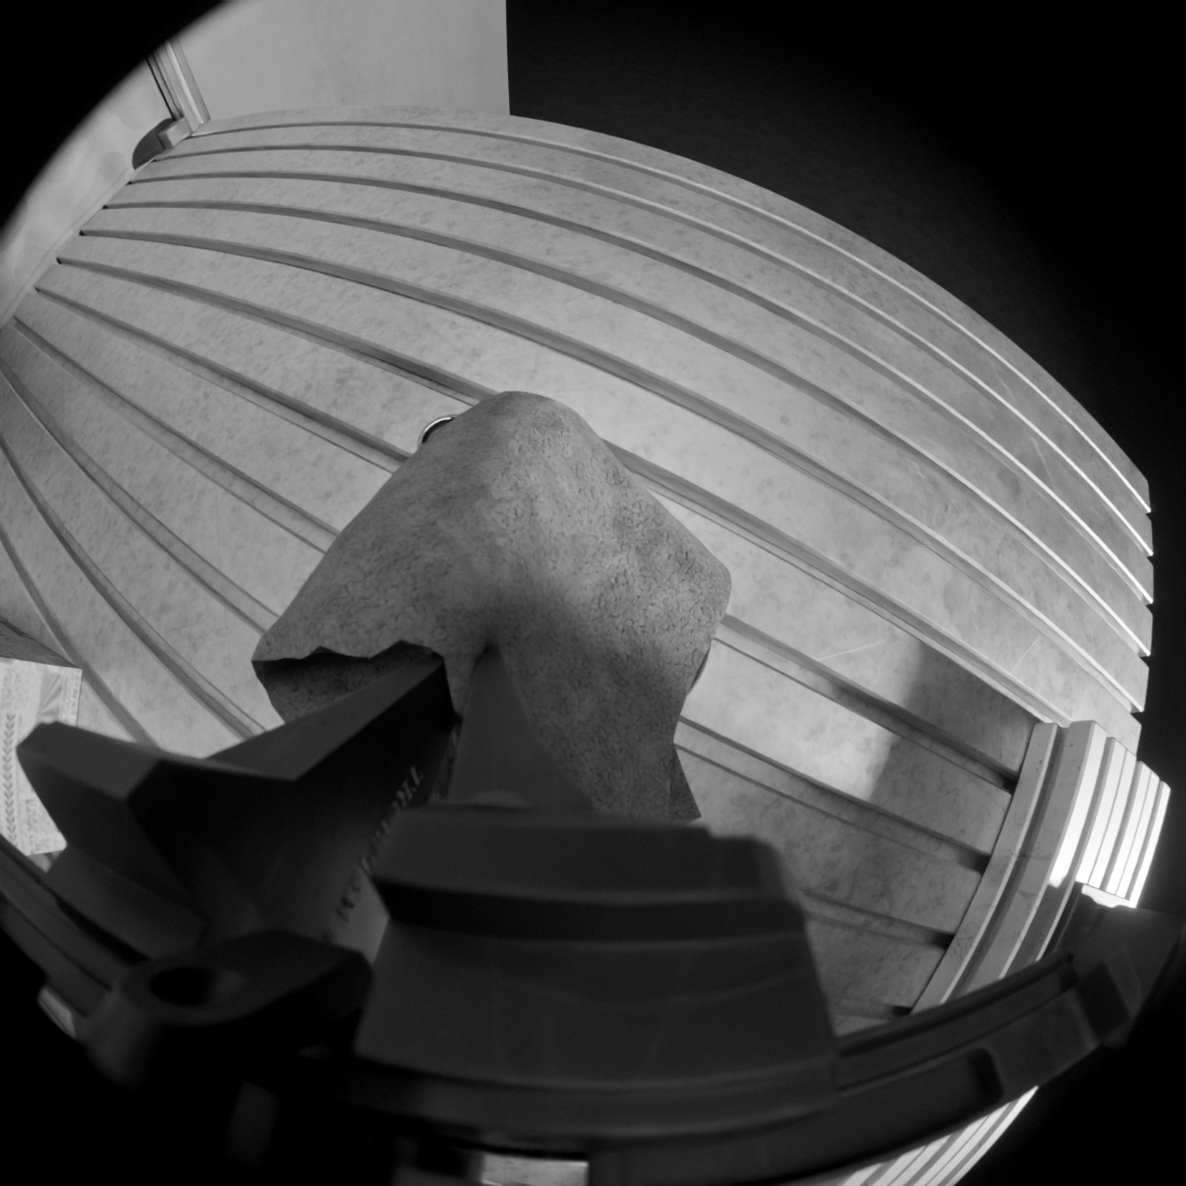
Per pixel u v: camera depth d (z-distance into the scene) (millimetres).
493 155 239
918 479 202
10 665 106
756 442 210
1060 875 124
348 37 361
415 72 523
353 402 191
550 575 134
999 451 215
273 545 175
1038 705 188
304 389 192
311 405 190
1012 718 179
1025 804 159
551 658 127
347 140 245
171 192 236
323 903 54
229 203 229
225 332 198
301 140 247
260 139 251
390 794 74
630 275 216
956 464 206
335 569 114
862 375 212
